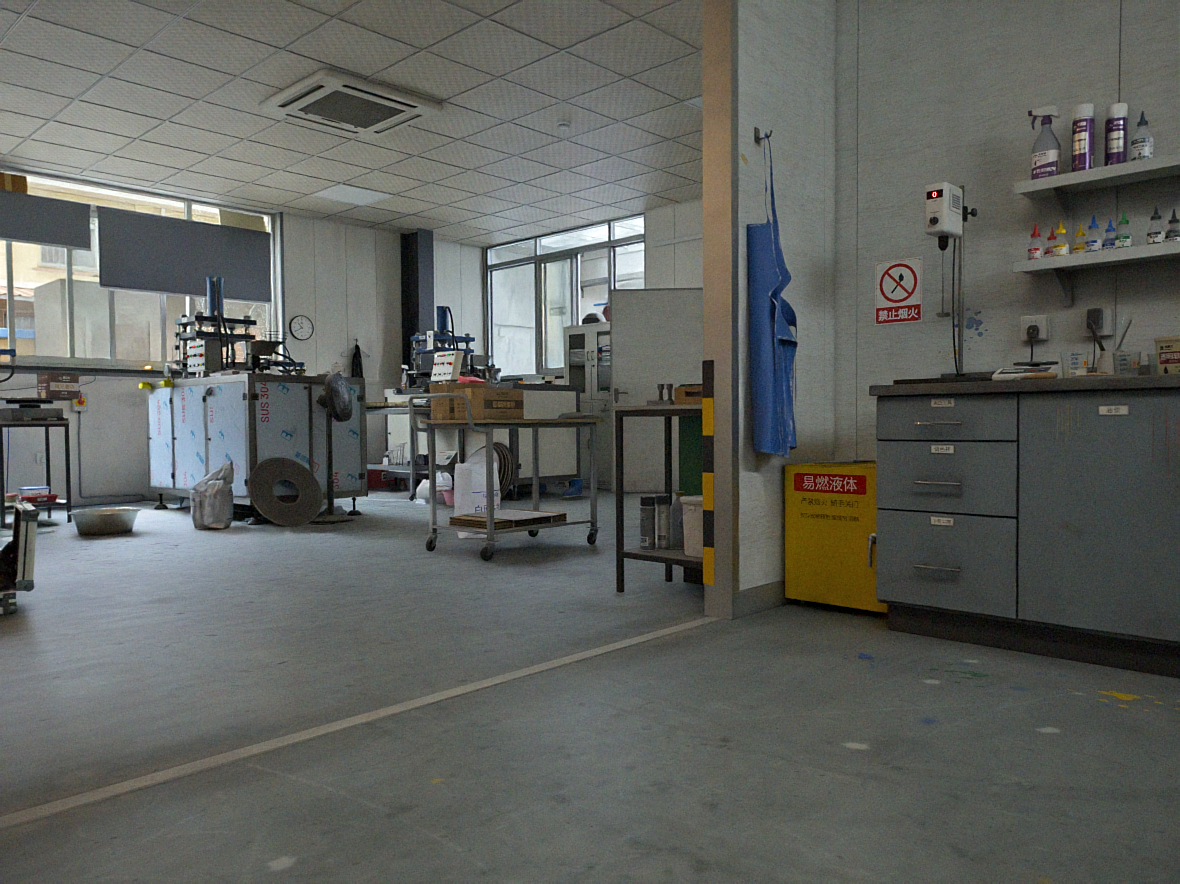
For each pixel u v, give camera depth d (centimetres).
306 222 960.3
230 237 909.4
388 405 855.0
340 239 990.4
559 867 145.1
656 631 304.8
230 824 162.0
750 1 324.9
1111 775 181.1
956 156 338.0
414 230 1033.9
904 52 350.9
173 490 731.6
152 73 569.6
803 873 142.7
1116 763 187.4
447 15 490.7
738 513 324.4
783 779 179.8
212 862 148.1
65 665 270.5
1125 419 249.5
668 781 179.2
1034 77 318.3
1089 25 305.8
